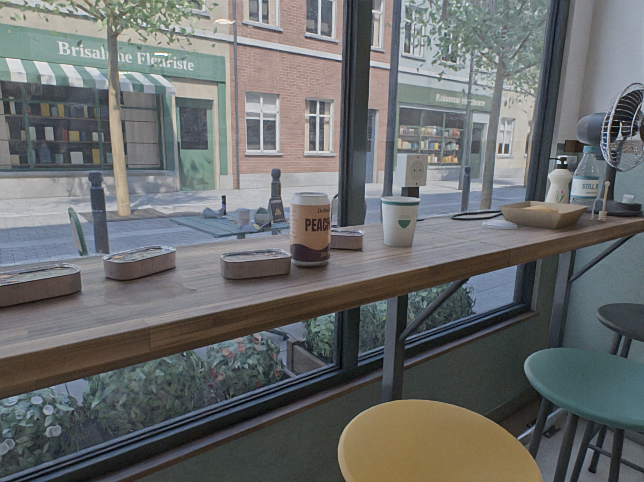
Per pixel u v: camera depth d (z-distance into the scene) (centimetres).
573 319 190.6
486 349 169.9
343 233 85.2
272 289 58.5
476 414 80.8
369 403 133.9
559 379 94.2
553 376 95.4
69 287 54.6
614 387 91.7
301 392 119.1
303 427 119.2
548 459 165.4
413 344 146.2
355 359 129.5
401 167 111.8
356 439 73.3
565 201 133.0
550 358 103.6
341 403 126.5
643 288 168.2
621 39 164.9
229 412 106.8
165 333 47.0
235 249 80.9
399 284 68.3
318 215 67.4
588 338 186.5
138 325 46.0
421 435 75.0
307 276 64.7
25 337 42.6
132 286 58.4
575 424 89.3
